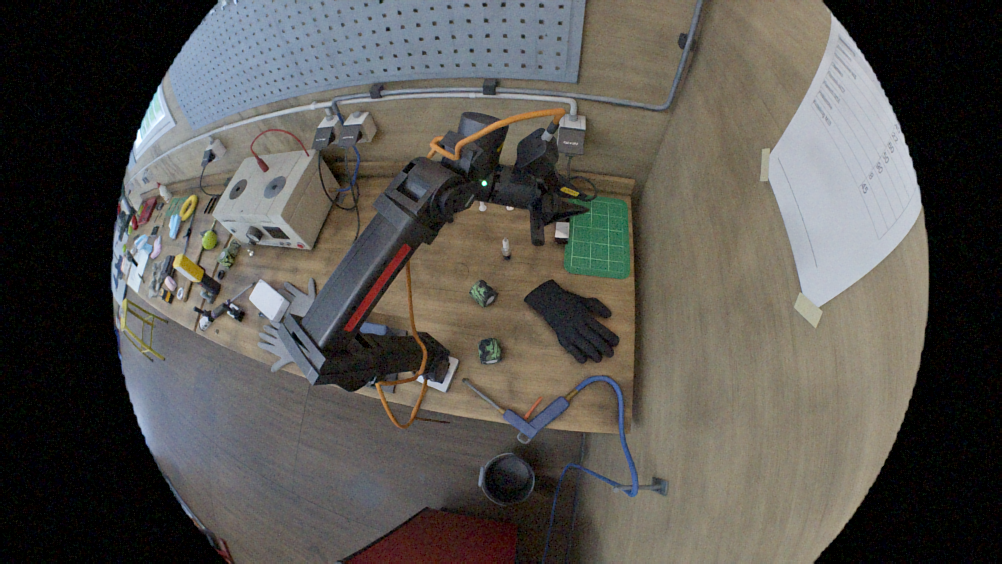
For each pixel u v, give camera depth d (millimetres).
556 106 757
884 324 140
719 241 477
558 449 1437
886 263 143
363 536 1208
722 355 427
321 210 914
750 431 315
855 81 134
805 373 243
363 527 1232
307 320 329
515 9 521
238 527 1069
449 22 569
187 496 1012
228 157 978
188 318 803
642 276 910
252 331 791
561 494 1338
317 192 878
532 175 402
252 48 537
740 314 394
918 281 91
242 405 1474
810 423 214
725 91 435
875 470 83
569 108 756
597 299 796
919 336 79
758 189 364
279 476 1308
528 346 778
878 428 112
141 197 1183
